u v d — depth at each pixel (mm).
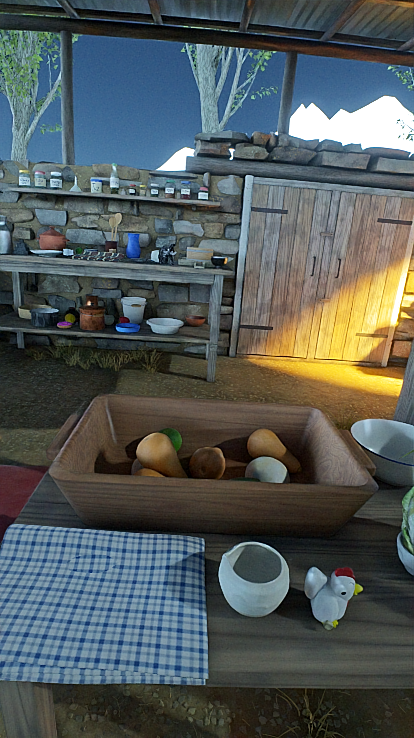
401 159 3145
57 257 2654
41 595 496
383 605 524
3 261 2630
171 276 2686
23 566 534
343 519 609
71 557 552
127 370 3027
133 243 3057
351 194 3131
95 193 2936
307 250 3265
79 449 659
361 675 437
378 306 3428
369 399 2812
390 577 571
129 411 842
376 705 901
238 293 3392
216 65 5552
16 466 1618
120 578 531
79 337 3527
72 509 664
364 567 587
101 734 810
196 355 3545
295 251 3266
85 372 2917
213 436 851
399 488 794
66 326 2843
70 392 2542
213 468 698
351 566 587
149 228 3251
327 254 3280
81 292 3407
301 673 434
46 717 527
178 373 3047
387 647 467
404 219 3199
